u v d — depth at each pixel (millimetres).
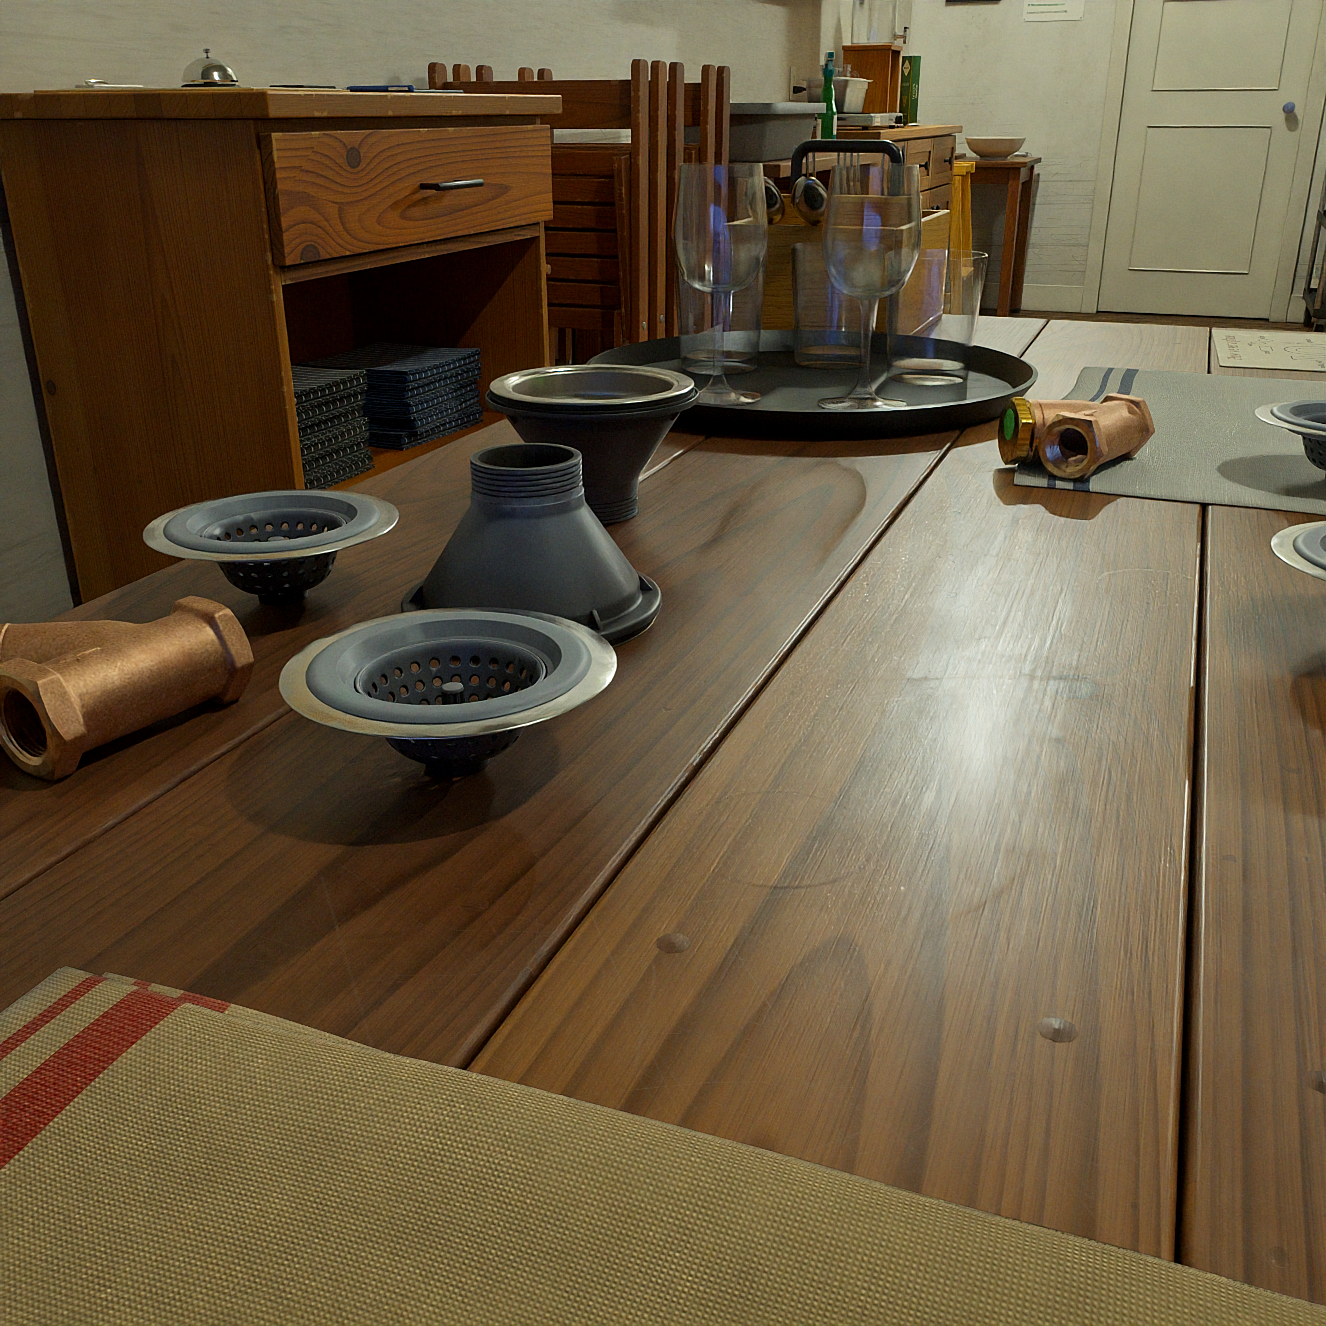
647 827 422
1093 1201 276
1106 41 6253
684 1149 280
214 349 1677
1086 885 387
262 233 1590
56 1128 285
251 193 1575
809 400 1003
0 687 443
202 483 1764
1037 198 6610
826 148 1288
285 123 1593
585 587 555
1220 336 1297
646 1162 276
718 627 580
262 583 588
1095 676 529
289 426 1681
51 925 370
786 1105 302
